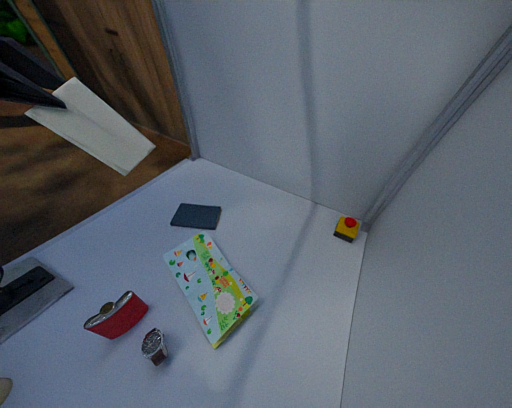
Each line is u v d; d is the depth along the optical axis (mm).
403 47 493
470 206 312
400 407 292
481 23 435
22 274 639
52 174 2321
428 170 510
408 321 334
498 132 339
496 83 426
